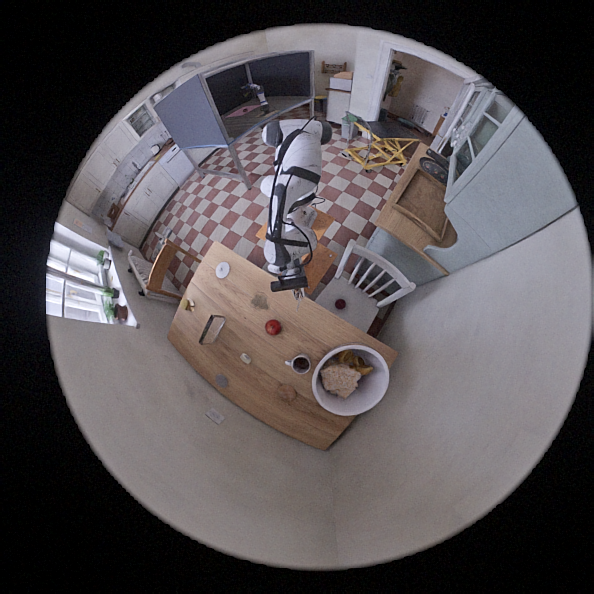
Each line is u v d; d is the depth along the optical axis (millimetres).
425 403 496
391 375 891
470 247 541
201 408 615
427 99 1181
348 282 1212
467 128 299
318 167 407
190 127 710
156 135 756
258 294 911
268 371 860
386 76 583
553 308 102
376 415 741
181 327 883
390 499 214
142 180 1018
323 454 774
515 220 246
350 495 349
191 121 618
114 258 813
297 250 553
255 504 225
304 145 345
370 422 737
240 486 292
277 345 878
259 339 882
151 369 539
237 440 568
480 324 439
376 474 384
